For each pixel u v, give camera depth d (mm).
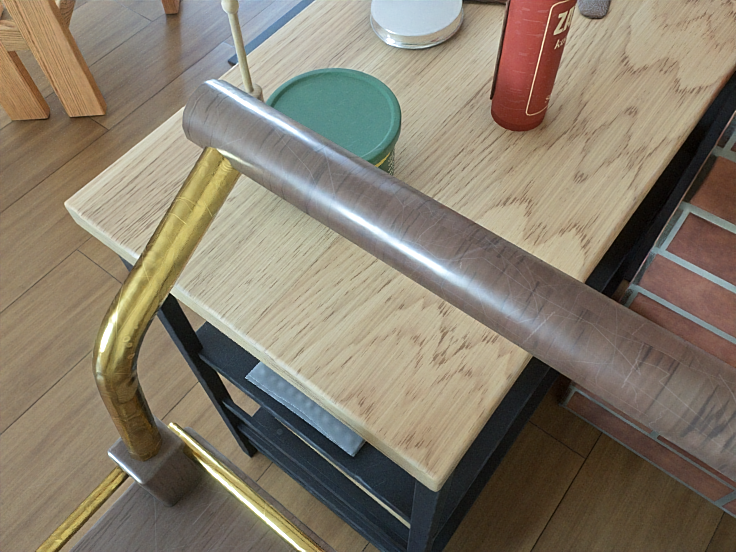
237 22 480
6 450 1073
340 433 673
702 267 665
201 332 747
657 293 735
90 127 1450
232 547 320
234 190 515
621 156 517
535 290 185
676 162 851
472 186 508
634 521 978
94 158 1401
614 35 591
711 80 557
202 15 1639
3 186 1369
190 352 720
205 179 232
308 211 220
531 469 1023
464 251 193
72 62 1339
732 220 602
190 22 1627
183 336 691
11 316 1204
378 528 763
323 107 474
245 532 323
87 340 1172
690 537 965
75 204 513
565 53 582
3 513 1021
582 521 981
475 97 558
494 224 488
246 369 721
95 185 523
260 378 708
